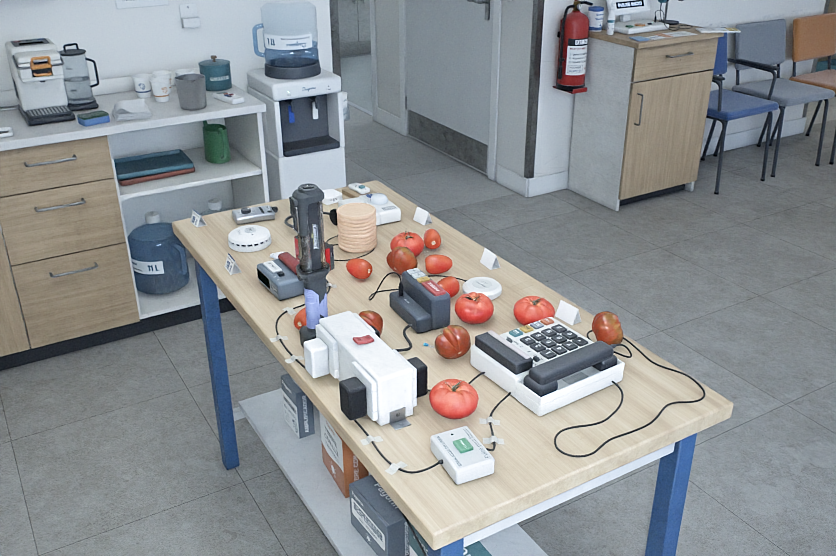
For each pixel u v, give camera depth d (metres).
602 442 1.416
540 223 4.423
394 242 2.055
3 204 2.880
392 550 1.959
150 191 3.161
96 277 3.150
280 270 1.909
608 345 1.556
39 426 2.846
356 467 2.166
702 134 4.666
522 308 1.741
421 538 1.754
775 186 4.907
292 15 3.650
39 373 3.143
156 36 3.391
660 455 1.553
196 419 2.877
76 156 2.943
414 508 1.274
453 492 1.306
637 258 4.026
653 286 3.760
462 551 1.336
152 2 3.329
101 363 3.204
